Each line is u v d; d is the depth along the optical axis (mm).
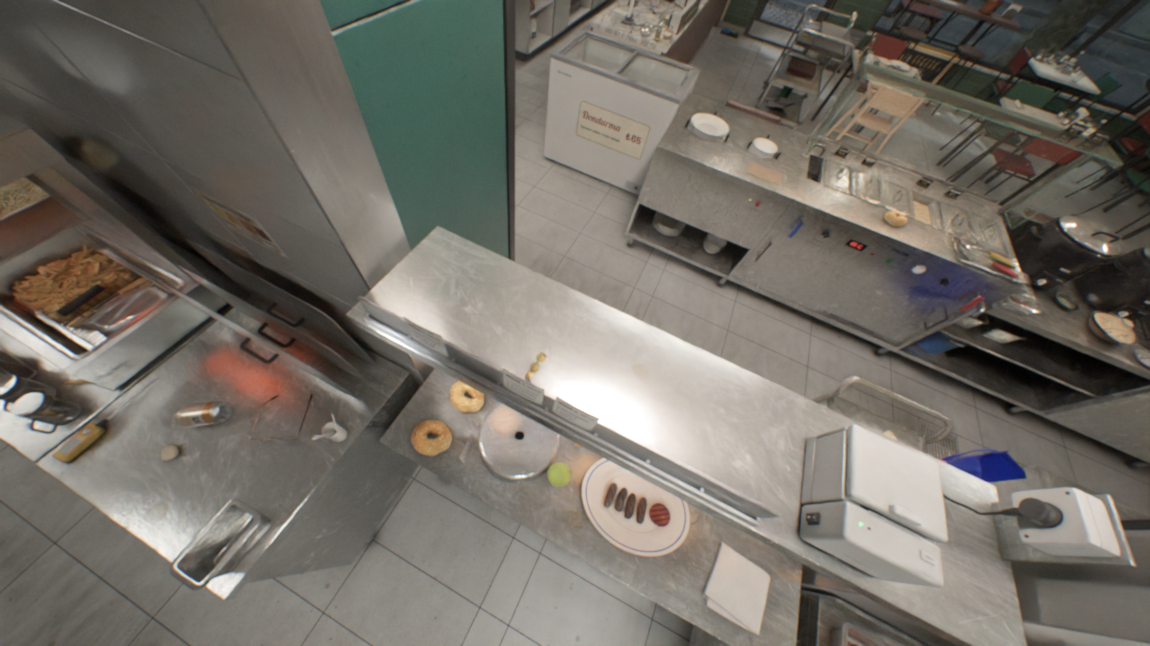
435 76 772
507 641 1535
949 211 2091
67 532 1544
